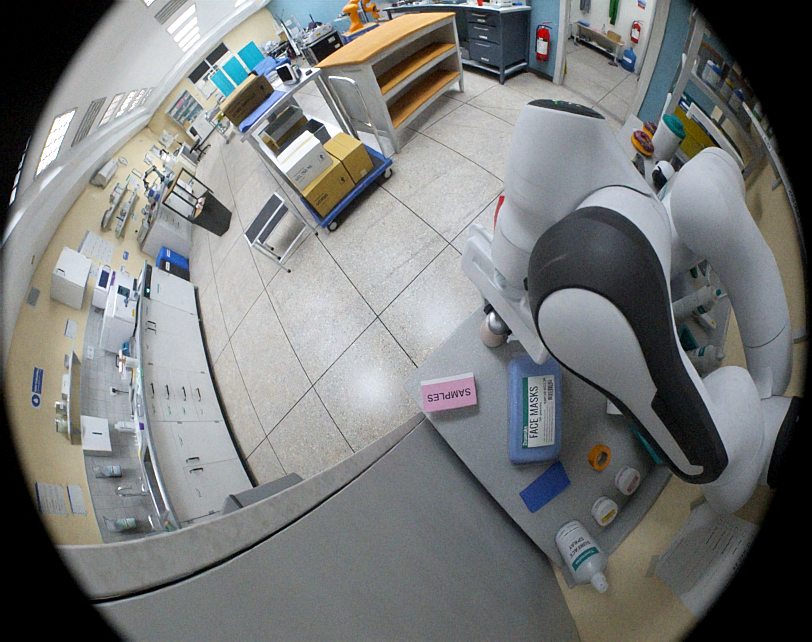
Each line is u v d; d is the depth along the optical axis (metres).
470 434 0.427
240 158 2.948
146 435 0.845
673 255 0.188
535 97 1.629
